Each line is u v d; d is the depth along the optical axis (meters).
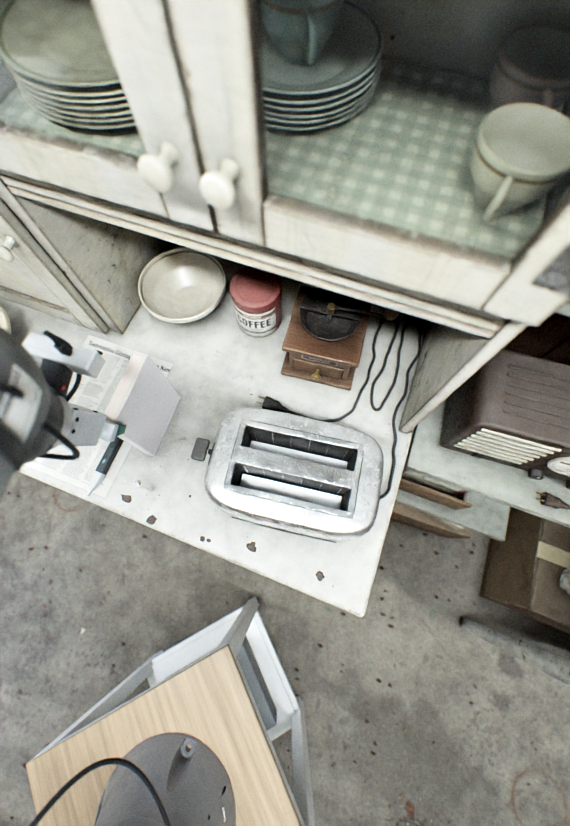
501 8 0.386
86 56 0.395
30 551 1.470
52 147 0.360
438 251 0.307
